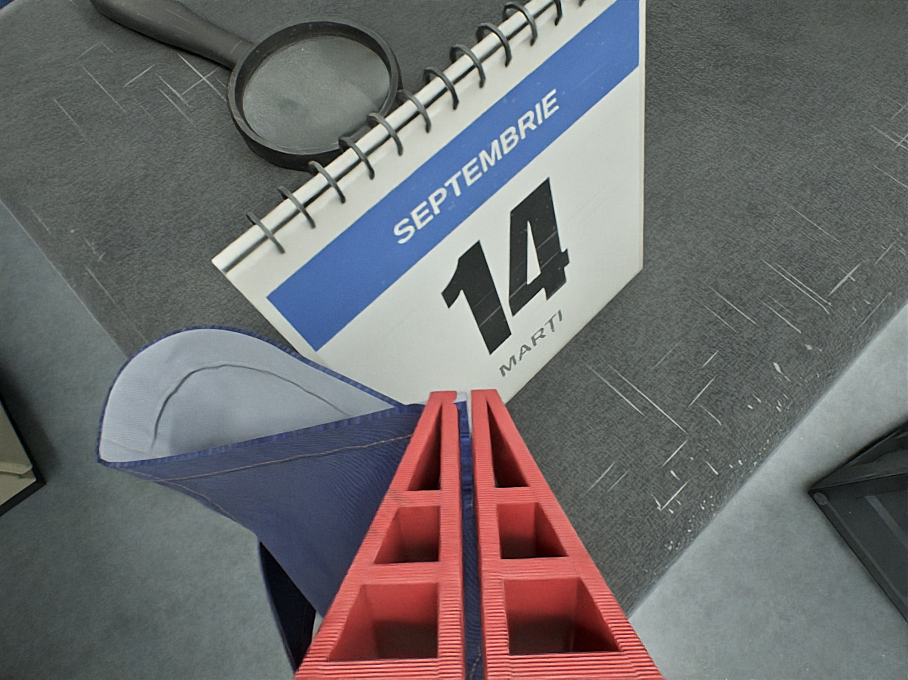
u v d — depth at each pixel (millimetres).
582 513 227
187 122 298
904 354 729
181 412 200
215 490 195
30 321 810
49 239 287
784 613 643
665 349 246
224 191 284
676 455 232
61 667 666
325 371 141
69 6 329
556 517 69
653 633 644
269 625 668
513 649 70
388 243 145
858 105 280
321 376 145
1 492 660
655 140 280
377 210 137
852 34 293
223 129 296
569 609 65
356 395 137
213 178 286
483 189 158
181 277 270
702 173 272
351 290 146
